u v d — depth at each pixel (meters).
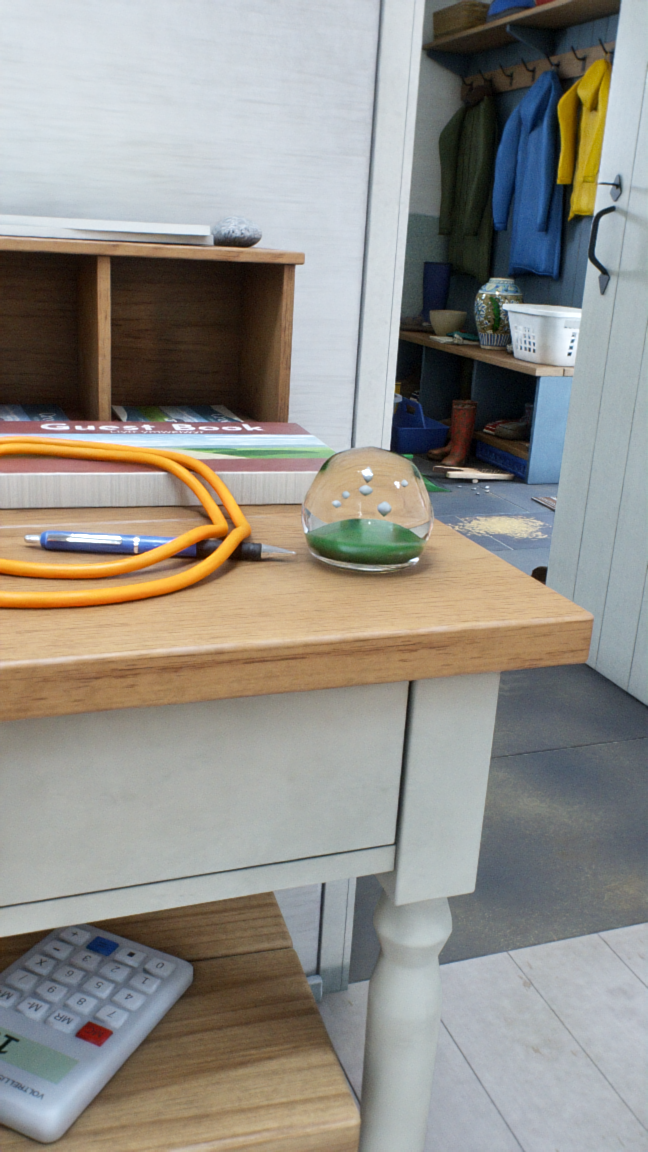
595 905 1.500
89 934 0.670
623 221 2.135
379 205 1.004
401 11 0.954
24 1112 0.531
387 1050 0.588
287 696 0.485
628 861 1.613
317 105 0.955
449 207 5.126
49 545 0.536
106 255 0.789
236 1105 0.564
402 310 5.413
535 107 4.307
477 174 4.789
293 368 1.025
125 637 0.432
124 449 0.659
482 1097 1.151
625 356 2.153
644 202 2.069
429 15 4.992
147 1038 0.607
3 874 0.463
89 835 0.472
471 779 0.536
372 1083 0.602
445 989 1.313
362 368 1.050
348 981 1.317
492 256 4.979
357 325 1.037
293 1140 0.552
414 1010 0.578
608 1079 1.186
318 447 0.726
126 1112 0.556
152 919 0.711
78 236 0.781
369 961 1.356
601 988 1.332
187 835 0.490
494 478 4.121
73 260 0.899
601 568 2.272
